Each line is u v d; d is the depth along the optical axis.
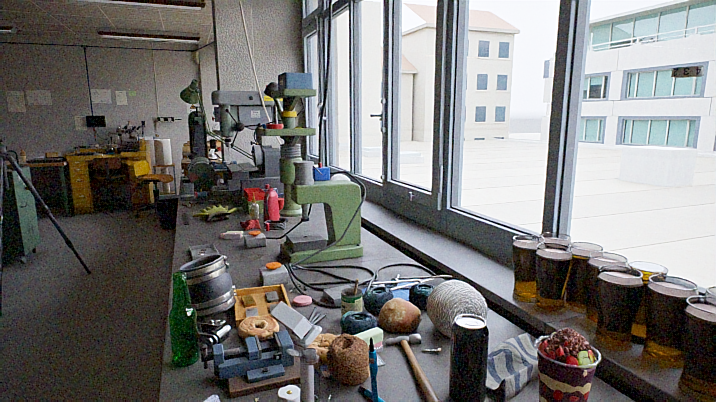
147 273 3.952
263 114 2.930
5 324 2.997
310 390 0.786
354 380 0.836
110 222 5.852
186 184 2.944
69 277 3.863
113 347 2.692
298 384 0.854
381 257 1.615
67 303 3.327
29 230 4.303
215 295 1.107
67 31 6.115
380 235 2.449
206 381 0.865
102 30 5.797
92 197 6.428
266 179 2.556
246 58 3.498
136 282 3.740
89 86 6.710
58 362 2.531
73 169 6.202
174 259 1.601
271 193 2.120
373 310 1.144
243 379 0.847
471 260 1.485
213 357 0.844
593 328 1.011
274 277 1.344
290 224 2.109
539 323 1.059
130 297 3.431
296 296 1.269
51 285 3.682
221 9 3.372
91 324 2.990
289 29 3.643
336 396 0.817
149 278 3.830
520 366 0.892
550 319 1.056
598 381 0.861
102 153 6.732
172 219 5.467
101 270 4.034
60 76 6.614
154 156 7.262
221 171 2.852
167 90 7.159
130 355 2.601
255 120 2.918
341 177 2.693
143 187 6.562
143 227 5.583
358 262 1.561
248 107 2.888
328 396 0.809
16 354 2.619
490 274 1.355
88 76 6.684
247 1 3.427
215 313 1.110
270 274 1.339
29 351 2.651
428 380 0.843
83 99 6.769
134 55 6.908
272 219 2.127
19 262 4.265
